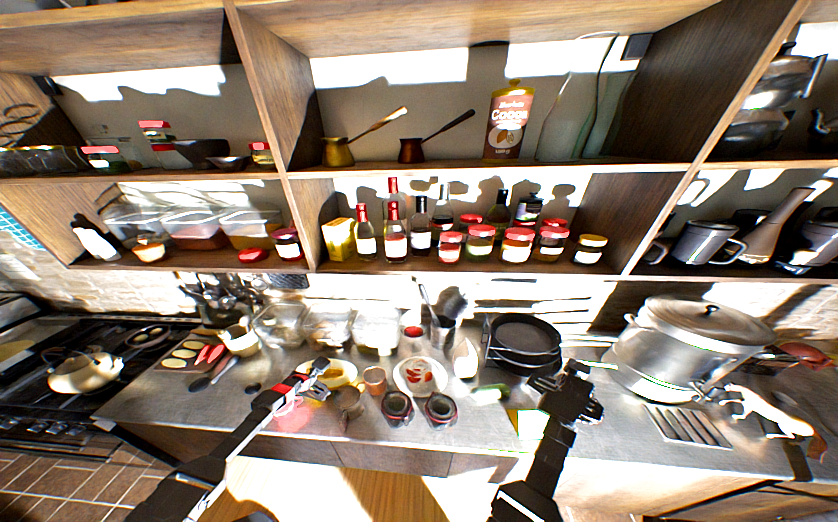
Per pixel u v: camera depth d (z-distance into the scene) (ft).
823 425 2.630
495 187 2.747
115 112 2.626
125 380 3.597
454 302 3.593
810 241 2.046
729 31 1.423
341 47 1.976
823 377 3.173
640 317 2.855
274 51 1.705
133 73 2.398
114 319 4.736
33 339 4.272
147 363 3.871
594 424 2.744
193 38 1.723
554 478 1.405
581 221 2.723
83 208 2.838
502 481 3.289
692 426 2.684
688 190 2.590
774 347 3.259
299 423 2.854
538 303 3.780
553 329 3.257
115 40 1.712
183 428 3.135
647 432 2.654
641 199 1.975
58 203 2.643
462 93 2.264
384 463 3.271
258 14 1.439
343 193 2.946
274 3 1.334
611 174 2.300
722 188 2.550
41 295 4.772
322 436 2.721
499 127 1.896
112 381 3.453
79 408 3.150
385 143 2.575
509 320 3.566
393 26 1.647
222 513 2.260
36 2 1.618
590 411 1.863
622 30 1.836
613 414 2.836
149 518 1.320
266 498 2.346
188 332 4.495
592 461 2.444
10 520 4.054
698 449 2.498
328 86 2.322
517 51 2.061
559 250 2.327
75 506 4.189
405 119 2.429
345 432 2.750
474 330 4.151
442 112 2.366
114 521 4.004
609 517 3.867
